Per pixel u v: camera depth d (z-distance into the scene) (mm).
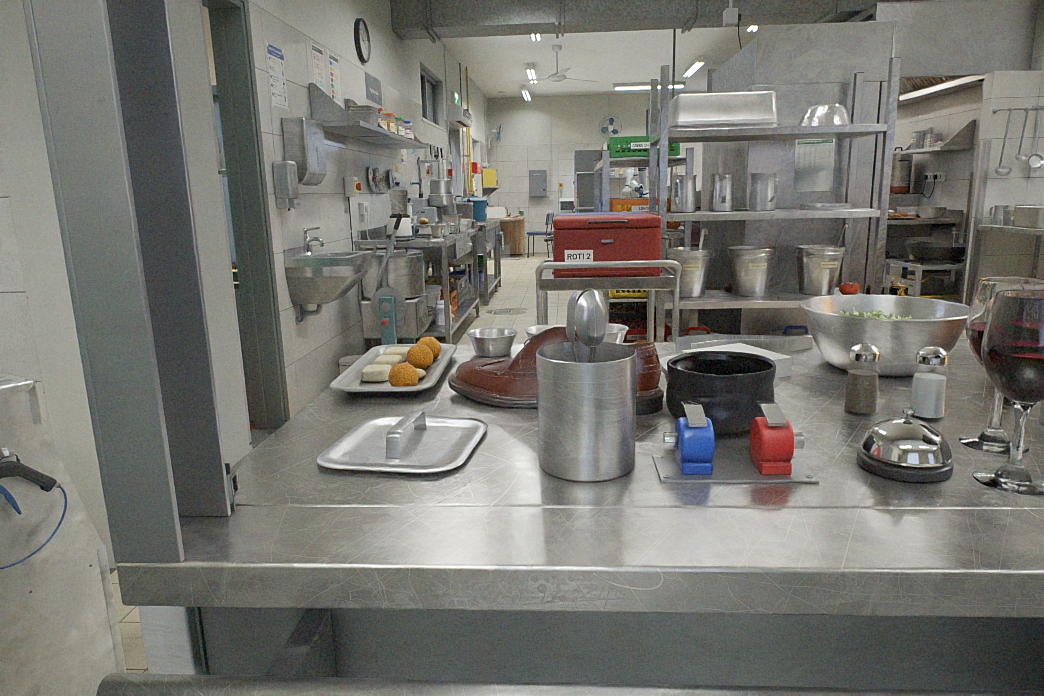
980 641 635
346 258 3663
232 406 752
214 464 614
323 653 645
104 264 498
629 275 2719
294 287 3735
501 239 8643
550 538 571
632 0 5900
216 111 5962
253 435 3573
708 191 4929
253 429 3666
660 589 527
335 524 605
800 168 3847
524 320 6623
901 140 7483
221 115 3327
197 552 563
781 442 670
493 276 8840
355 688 521
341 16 4683
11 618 1419
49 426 2205
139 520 541
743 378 754
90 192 487
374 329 4544
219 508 623
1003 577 508
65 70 470
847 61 3717
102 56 467
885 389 964
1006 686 644
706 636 651
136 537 544
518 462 735
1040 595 510
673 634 652
